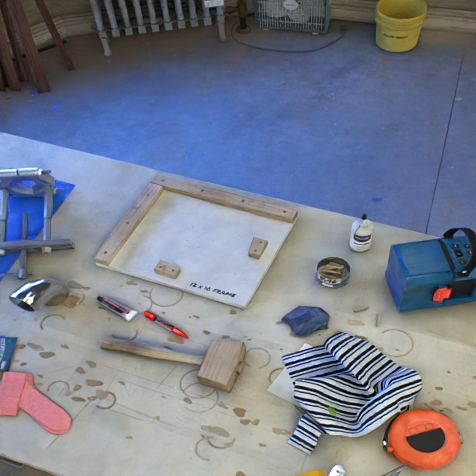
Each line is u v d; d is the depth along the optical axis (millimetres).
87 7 3900
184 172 3372
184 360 1829
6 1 3506
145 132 3540
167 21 3764
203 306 1956
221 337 1897
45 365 1871
